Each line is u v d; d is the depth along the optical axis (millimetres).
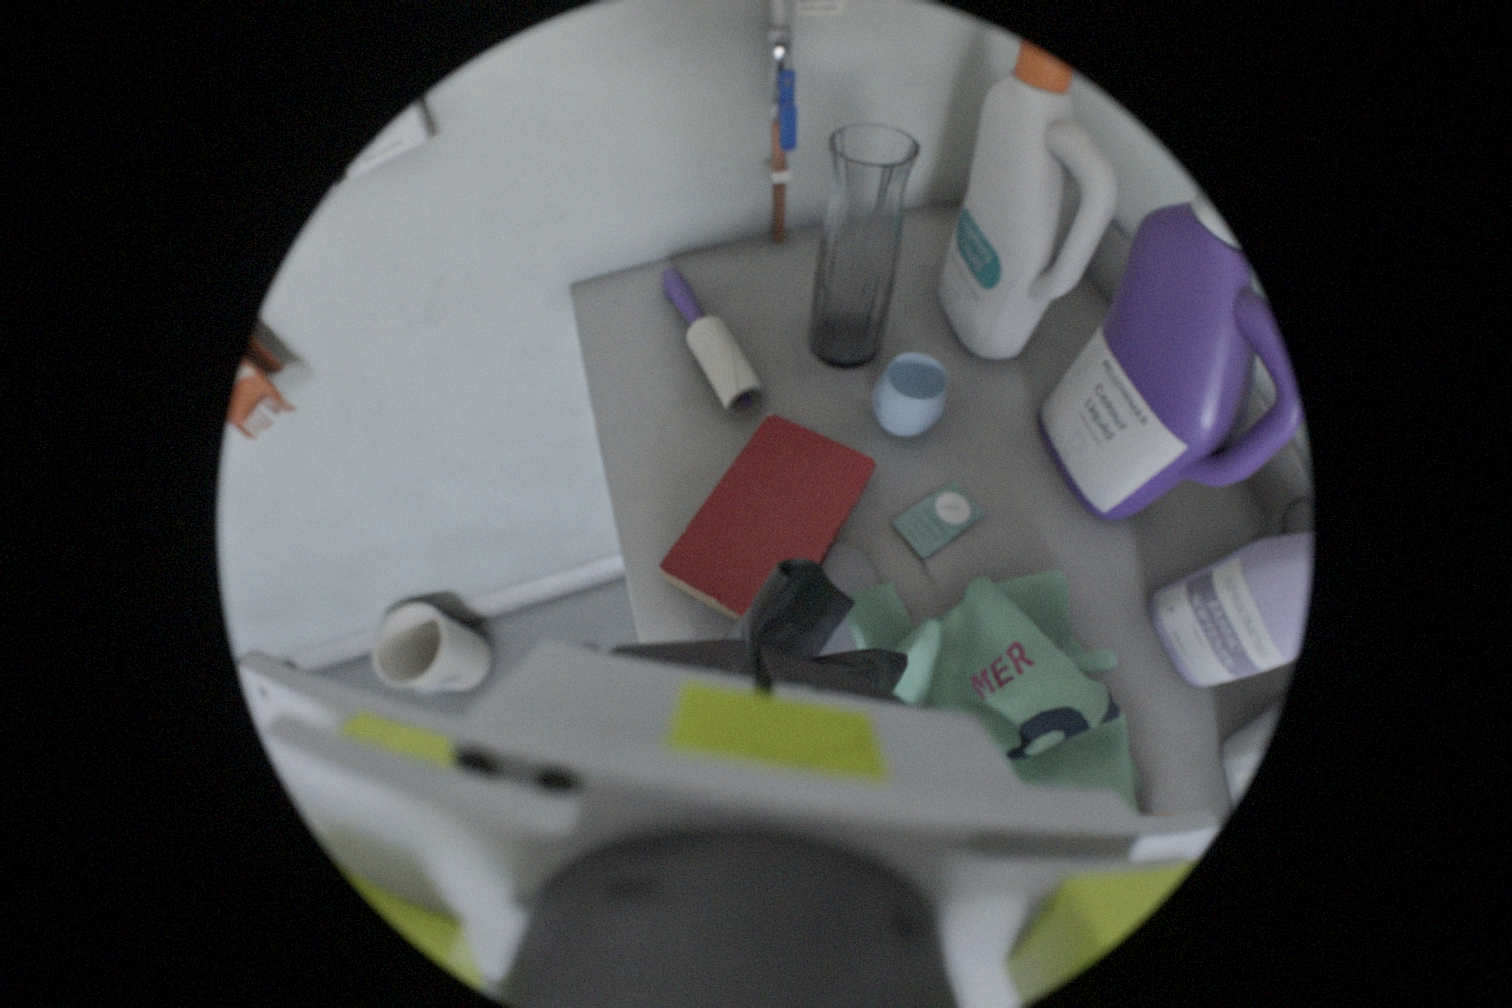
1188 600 327
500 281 523
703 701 65
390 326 516
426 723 75
